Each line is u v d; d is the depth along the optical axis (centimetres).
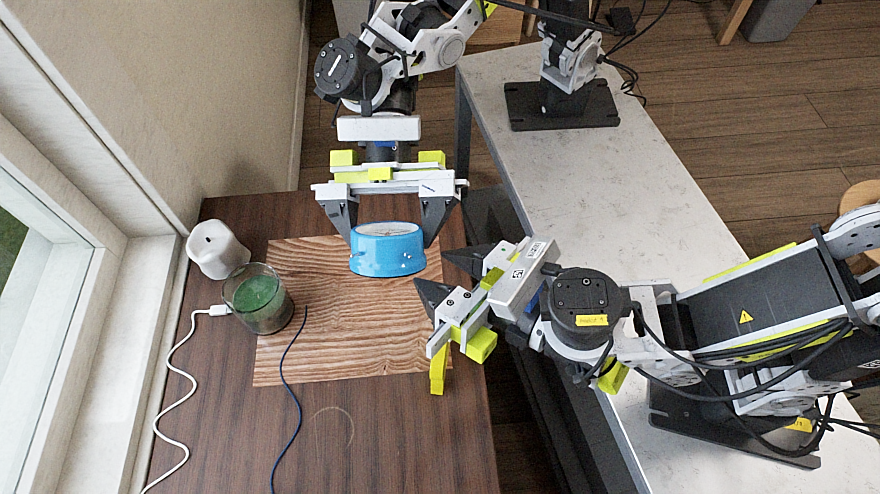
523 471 119.6
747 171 168.2
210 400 70.1
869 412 109.3
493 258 56.9
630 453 65.3
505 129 95.2
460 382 71.1
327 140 177.6
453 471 65.0
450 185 58.1
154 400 70.2
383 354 73.4
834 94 187.7
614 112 95.9
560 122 94.6
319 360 73.0
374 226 64.4
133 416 67.1
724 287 44.3
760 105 184.9
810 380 48.1
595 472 98.7
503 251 57.8
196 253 75.0
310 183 167.2
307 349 73.9
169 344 74.6
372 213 87.0
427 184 58.8
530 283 46.3
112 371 70.4
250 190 121.6
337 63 53.7
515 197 88.3
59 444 63.5
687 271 78.4
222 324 76.2
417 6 58.9
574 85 87.8
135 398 68.4
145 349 72.1
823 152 172.4
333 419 68.6
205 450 66.6
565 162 90.6
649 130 94.7
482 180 167.2
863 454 64.0
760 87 190.1
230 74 114.4
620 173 89.1
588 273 43.2
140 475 65.0
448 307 51.4
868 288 43.2
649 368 45.5
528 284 46.0
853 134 176.7
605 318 40.8
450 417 68.6
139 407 68.3
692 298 46.7
